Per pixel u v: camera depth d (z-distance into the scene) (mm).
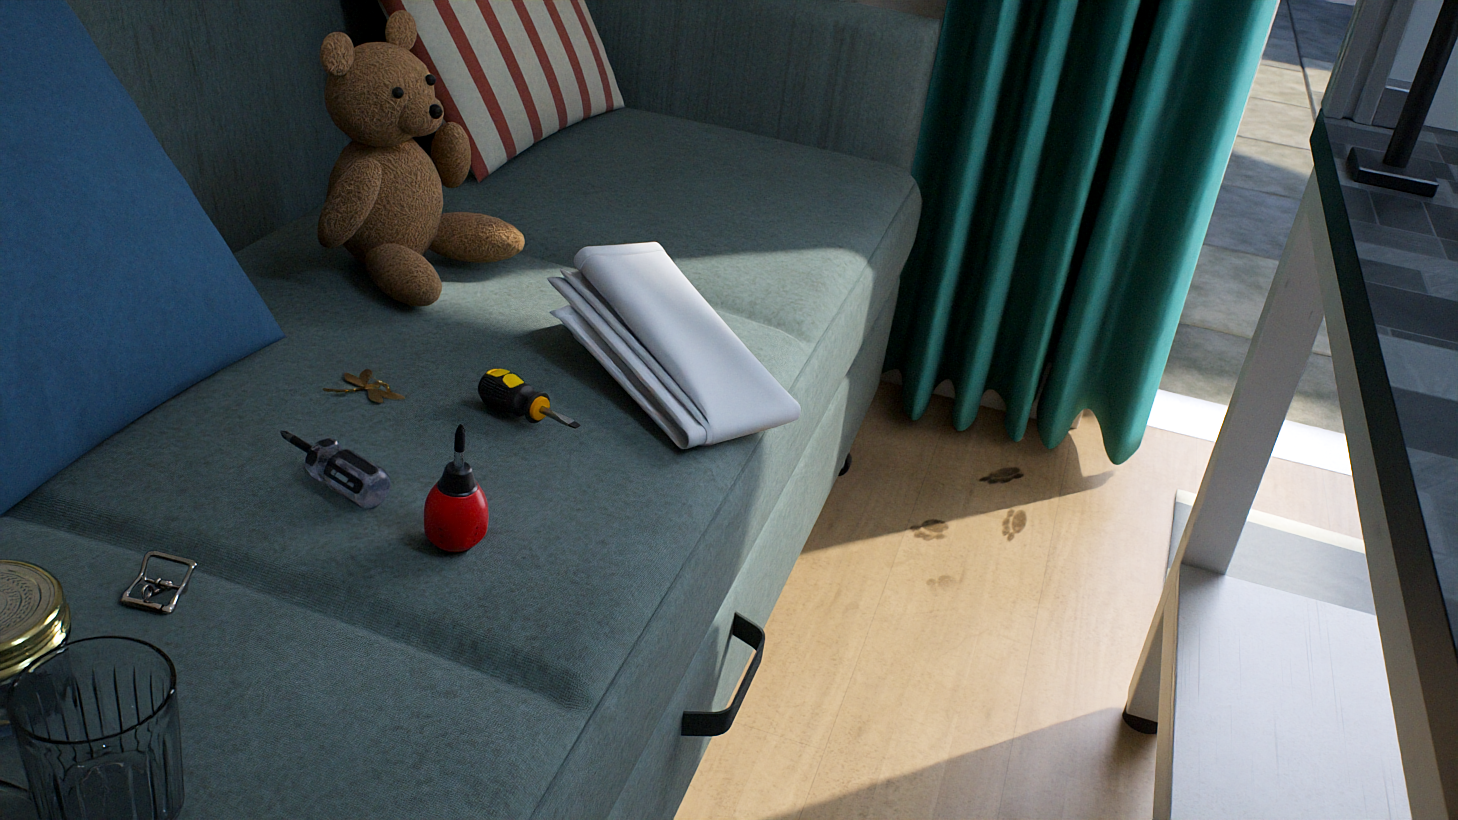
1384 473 709
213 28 1379
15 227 942
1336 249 992
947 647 1645
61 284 961
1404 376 755
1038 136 1815
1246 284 2763
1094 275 1875
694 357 1174
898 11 1823
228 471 1013
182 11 1333
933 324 1962
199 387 1115
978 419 2146
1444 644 554
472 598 928
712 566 1091
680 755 1181
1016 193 1840
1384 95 1187
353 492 977
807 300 1420
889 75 1818
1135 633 1712
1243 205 3186
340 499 999
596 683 896
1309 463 2141
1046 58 1748
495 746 817
